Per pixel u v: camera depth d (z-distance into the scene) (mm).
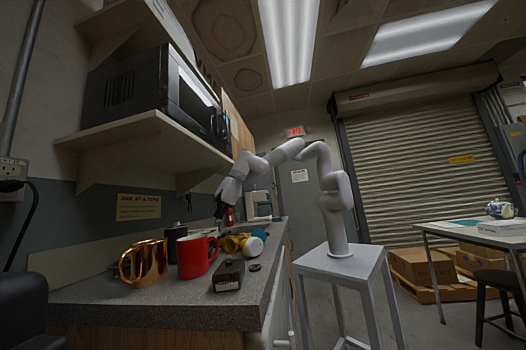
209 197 1218
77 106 486
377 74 2134
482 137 2123
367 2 1297
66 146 434
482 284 869
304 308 675
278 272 485
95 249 474
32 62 396
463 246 1494
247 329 234
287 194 2605
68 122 459
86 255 450
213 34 1390
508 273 853
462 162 2124
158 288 331
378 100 2226
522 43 1831
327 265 642
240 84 2017
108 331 277
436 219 2075
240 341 237
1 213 321
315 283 1852
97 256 476
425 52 1843
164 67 432
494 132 2074
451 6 1354
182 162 706
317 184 2539
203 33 1372
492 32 1652
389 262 2077
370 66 1971
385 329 1095
